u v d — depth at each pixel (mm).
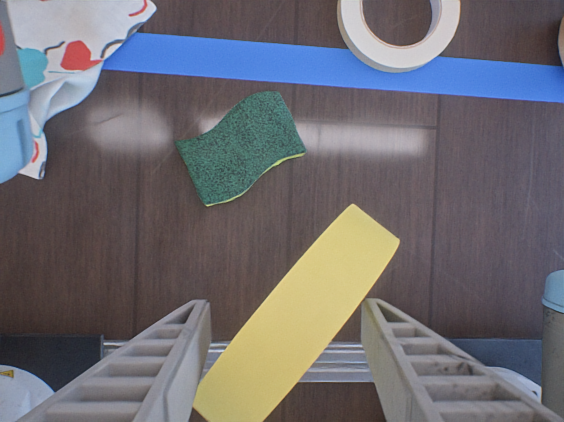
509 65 463
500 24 461
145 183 438
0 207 428
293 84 446
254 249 448
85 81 410
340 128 451
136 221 438
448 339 429
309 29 445
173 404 96
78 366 403
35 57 409
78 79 404
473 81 460
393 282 461
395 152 456
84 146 432
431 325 465
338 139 451
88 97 431
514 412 83
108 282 438
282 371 115
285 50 444
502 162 466
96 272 437
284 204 449
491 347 433
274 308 117
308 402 458
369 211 456
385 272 460
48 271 434
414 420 88
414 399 88
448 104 459
